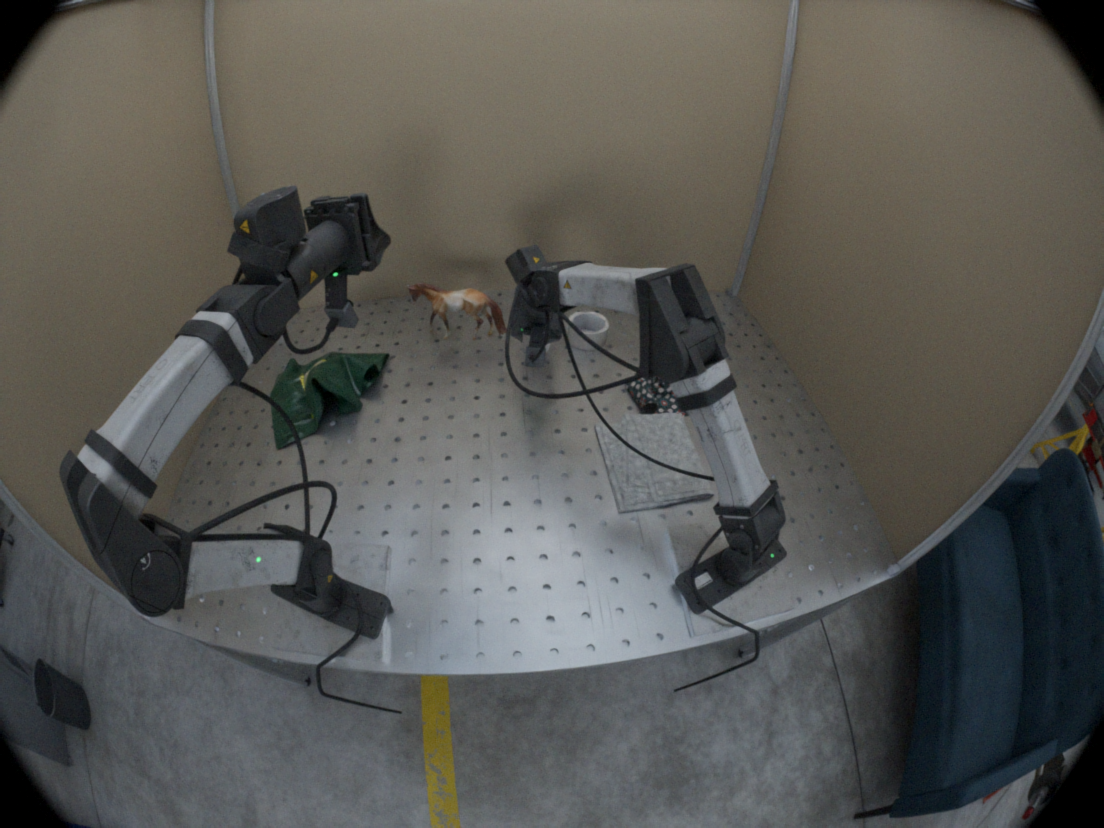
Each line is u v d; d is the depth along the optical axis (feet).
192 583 0.792
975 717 1.317
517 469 2.380
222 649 2.013
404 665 1.576
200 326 0.833
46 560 2.786
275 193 1.003
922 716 1.947
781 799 2.301
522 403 2.742
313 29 1.723
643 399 2.686
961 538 2.765
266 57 1.765
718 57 2.213
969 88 0.703
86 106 0.565
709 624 1.696
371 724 2.965
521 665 1.623
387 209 3.010
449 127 2.588
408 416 2.629
